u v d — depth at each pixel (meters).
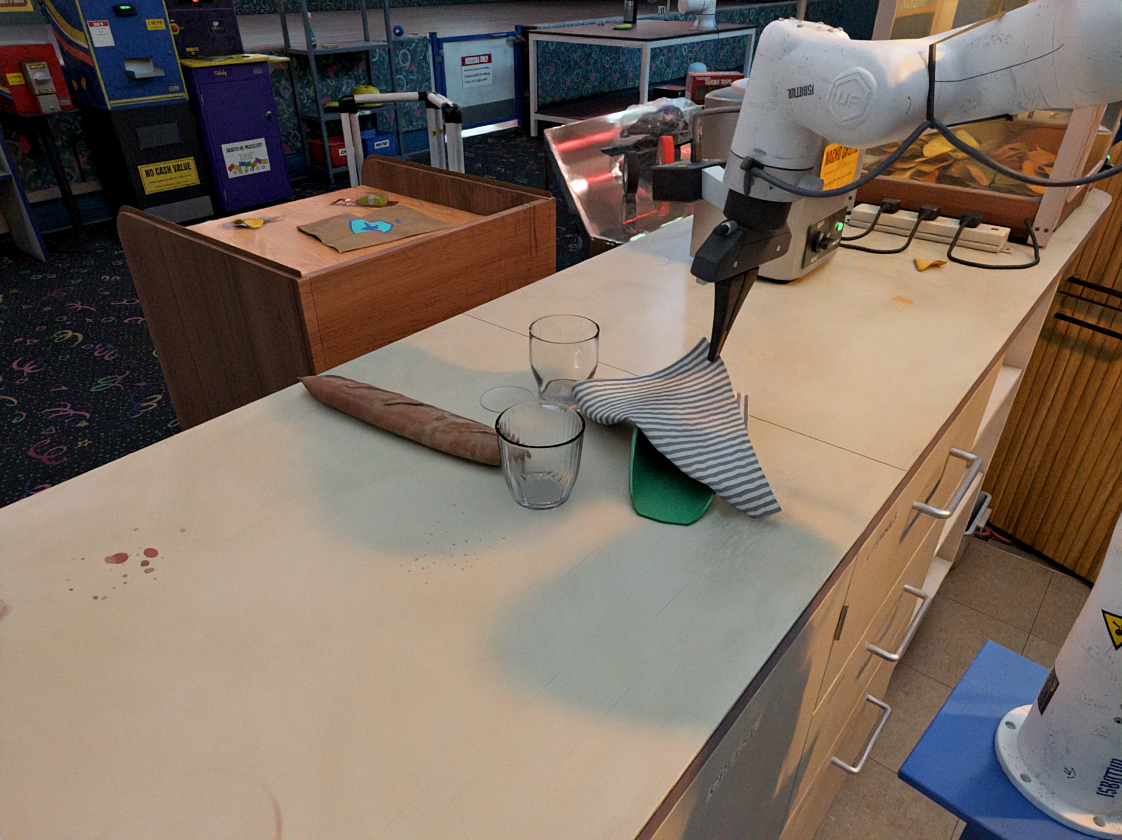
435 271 1.227
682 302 1.156
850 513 0.715
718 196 0.713
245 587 0.630
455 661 0.563
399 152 6.150
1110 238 1.777
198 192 4.754
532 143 7.025
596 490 0.745
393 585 0.632
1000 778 0.669
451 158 4.027
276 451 0.804
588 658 0.566
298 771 0.488
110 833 0.454
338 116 5.592
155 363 3.188
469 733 0.511
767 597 0.620
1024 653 1.860
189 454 0.799
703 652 0.571
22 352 3.273
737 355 1.001
